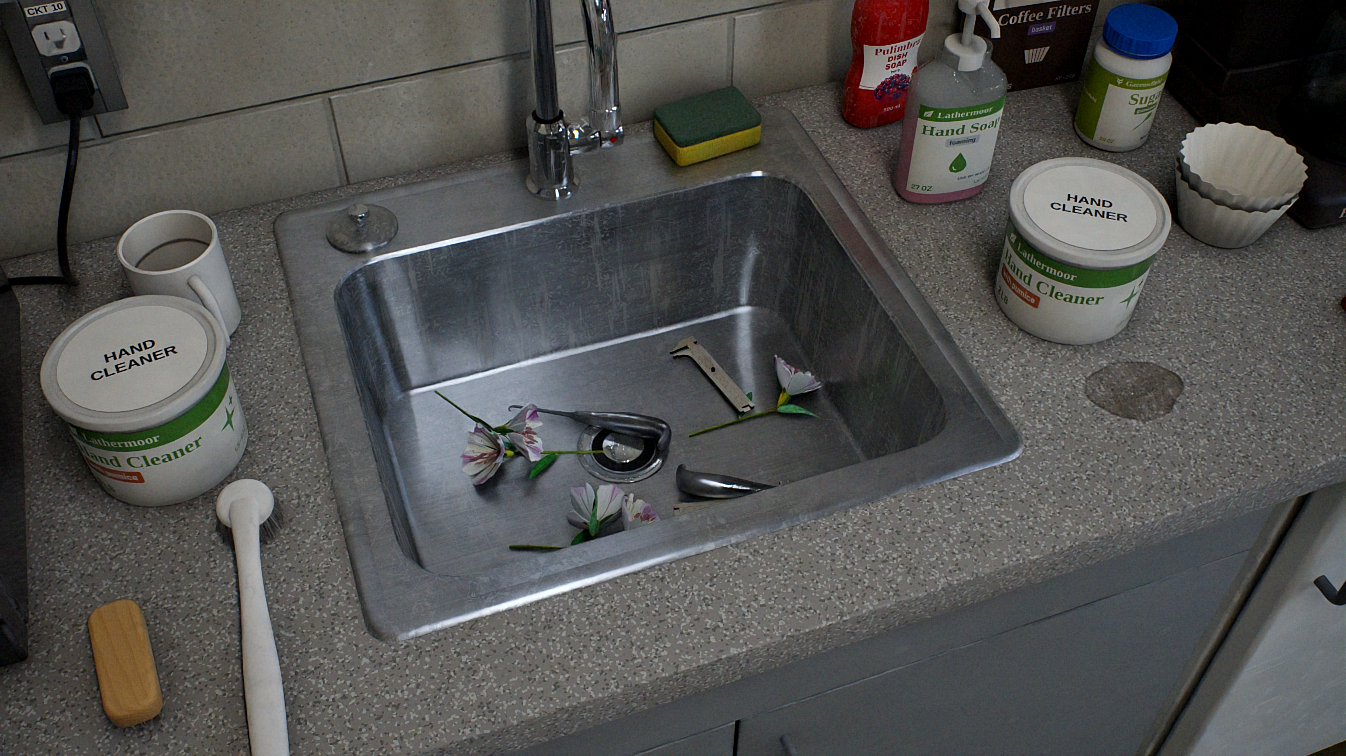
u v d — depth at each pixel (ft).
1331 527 4.183
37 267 3.959
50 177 3.849
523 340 4.395
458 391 4.371
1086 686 4.322
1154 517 3.327
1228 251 4.022
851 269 4.003
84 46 3.445
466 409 4.316
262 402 3.587
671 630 3.099
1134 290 3.637
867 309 3.953
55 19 3.367
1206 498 3.369
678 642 3.077
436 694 2.981
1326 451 3.477
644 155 4.323
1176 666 4.484
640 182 4.227
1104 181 3.699
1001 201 4.181
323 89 3.962
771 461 4.170
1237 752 5.536
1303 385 3.640
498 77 4.148
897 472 3.416
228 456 3.375
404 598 3.148
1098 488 3.391
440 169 4.284
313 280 3.909
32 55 3.412
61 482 3.394
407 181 4.241
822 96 4.567
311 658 3.043
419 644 3.070
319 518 3.319
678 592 3.171
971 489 3.388
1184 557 3.872
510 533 3.975
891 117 4.426
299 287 3.881
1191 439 3.505
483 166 4.295
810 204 4.194
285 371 3.666
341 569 3.213
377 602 3.134
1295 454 3.470
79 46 3.436
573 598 3.159
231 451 3.383
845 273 4.049
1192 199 3.942
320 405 3.562
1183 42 4.441
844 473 3.413
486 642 3.075
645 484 4.105
